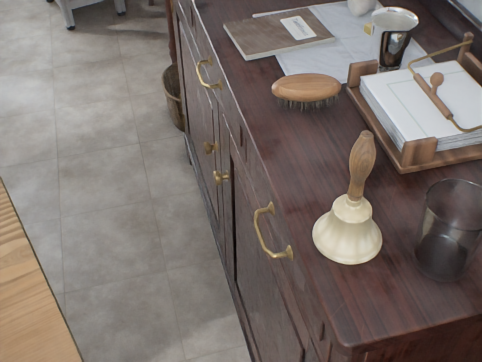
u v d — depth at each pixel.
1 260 0.491
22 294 0.466
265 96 0.862
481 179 0.729
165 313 1.578
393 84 0.815
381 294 0.607
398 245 0.654
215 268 1.686
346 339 0.570
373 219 0.683
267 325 1.096
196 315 1.572
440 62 0.921
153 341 1.517
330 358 0.692
